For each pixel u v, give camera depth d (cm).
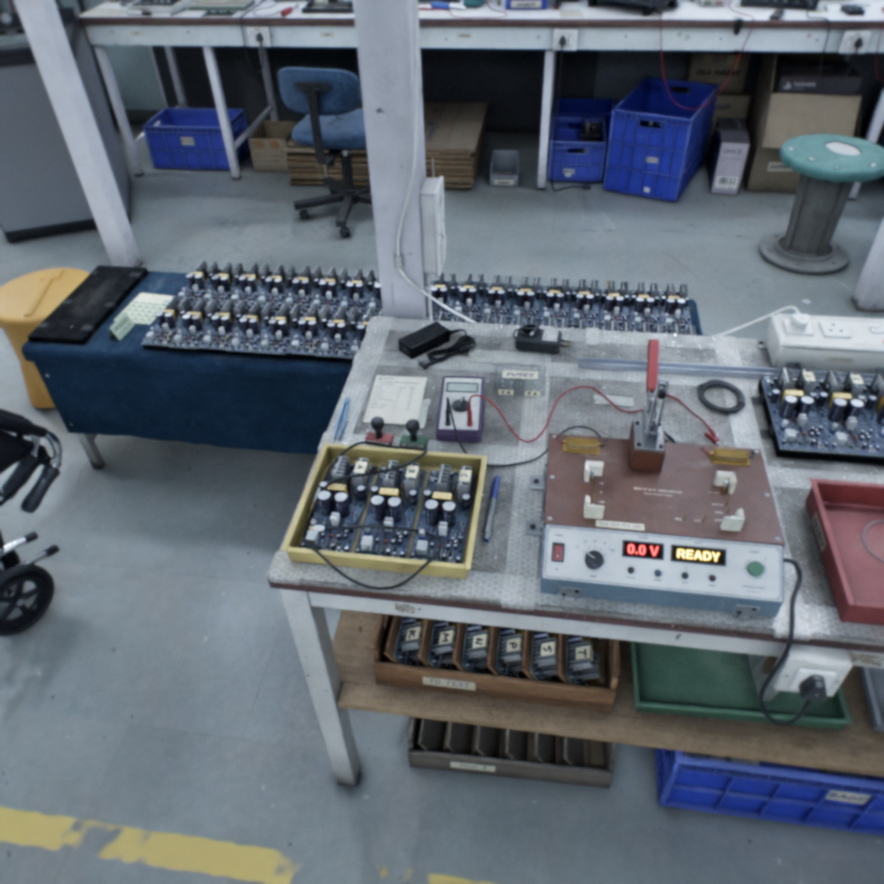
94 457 239.9
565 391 145.2
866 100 423.1
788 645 103.4
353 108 321.1
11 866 154.2
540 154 385.0
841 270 325.9
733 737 132.6
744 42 335.8
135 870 152.9
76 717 178.6
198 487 236.1
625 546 107.0
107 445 252.5
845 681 140.1
